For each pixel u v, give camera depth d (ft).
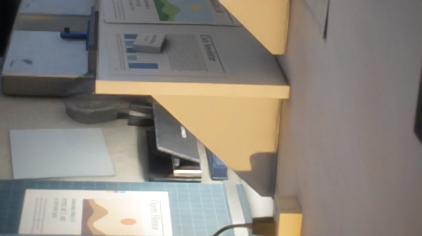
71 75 9.576
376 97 4.227
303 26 5.815
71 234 6.763
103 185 7.816
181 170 8.050
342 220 4.761
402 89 3.864
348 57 4.728
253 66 6.466
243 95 6.165
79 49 10.278
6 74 9.526
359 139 4.487
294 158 5.980
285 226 5.715
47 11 11.446
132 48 6.603
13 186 7.715
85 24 11.457
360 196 4.444
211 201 7.667
